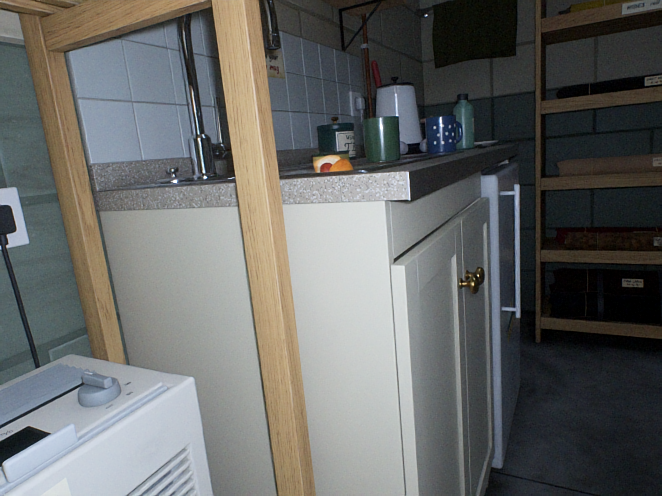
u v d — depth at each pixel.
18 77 0.665
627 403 1.554
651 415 1.478
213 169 0.878
